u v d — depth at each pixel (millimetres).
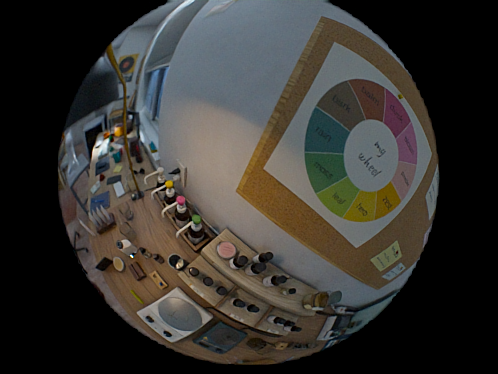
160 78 652
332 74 106
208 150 332
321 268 247
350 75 88
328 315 185
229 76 213
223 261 293
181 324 92
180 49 252
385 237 108
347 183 154
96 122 545
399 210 84
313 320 184
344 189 160
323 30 57
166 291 201
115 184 474
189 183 473
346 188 157
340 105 122
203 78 252
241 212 343
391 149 86
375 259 122
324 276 249
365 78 72
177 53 269
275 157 216
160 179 407
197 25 161
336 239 190
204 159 356
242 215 346
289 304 211
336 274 219
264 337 124
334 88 116
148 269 230
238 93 220
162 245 335
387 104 64
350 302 184
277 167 221
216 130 290
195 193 471
